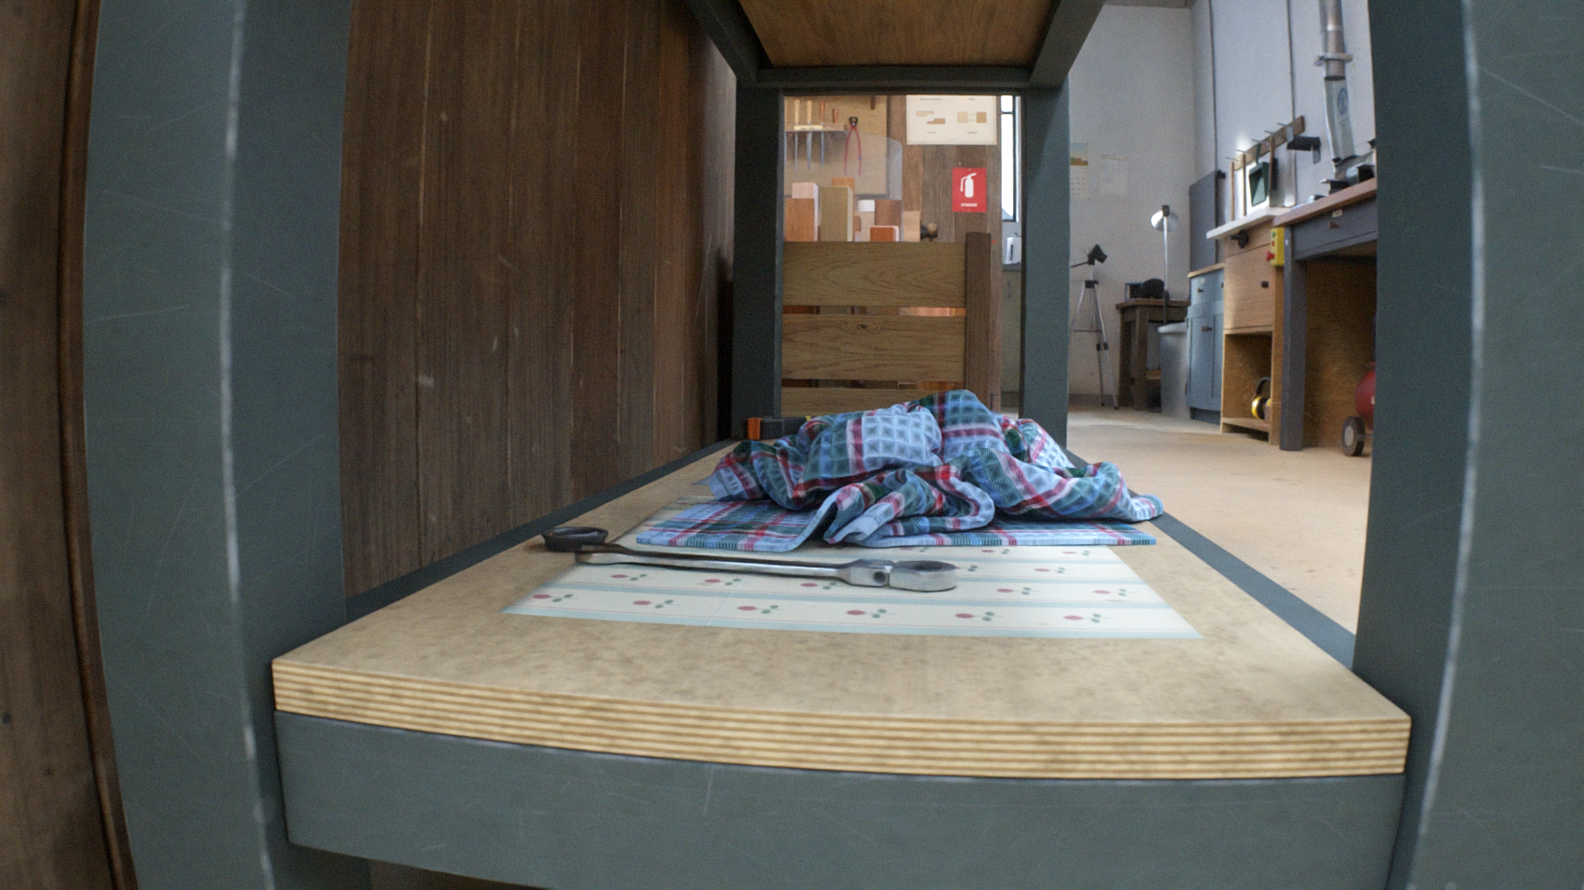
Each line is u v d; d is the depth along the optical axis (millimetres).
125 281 280
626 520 587
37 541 321
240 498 285
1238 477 2507
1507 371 226
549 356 871
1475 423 229
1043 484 546
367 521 571
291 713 297
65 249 332
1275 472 2627
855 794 271
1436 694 239
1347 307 3450
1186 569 455
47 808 316
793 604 392
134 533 286
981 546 516
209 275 275
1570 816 231
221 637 284
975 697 283
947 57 1315
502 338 767
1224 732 256
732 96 1670
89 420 286
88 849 335
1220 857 258
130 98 276
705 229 1493
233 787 288
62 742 327
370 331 570
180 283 277
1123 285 6555
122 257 280
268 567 299
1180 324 5322
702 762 278
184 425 280
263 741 292
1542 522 227
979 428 609
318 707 294
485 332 735
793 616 374
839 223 1603
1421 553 255
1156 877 261
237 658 284
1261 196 4904
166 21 272
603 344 1023
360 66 536
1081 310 6609
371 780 293
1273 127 4847
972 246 1533
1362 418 3108
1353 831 252
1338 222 2834
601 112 983
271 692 298
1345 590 1217
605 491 716
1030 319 1383
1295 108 4511
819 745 272
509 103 755
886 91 1415
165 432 282
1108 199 6525
